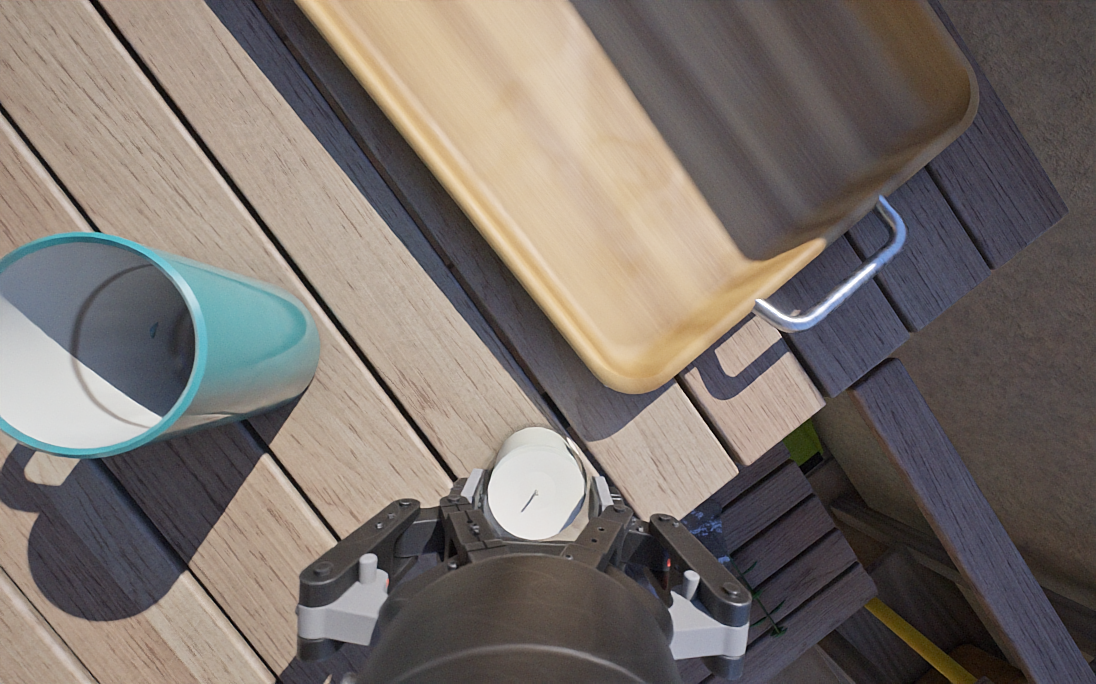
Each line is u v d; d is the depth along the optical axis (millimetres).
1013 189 301
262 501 254
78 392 185
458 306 265
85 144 245
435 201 263
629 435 275
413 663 74
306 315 246
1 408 157
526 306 269
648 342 270
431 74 258
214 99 251
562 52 266
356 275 259
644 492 276
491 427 267
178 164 249
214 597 252
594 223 268
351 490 259
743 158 277
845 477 1072
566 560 101
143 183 248
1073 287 414
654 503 277
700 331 253
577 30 267
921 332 602
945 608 860
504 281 267
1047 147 367
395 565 167
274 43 254
